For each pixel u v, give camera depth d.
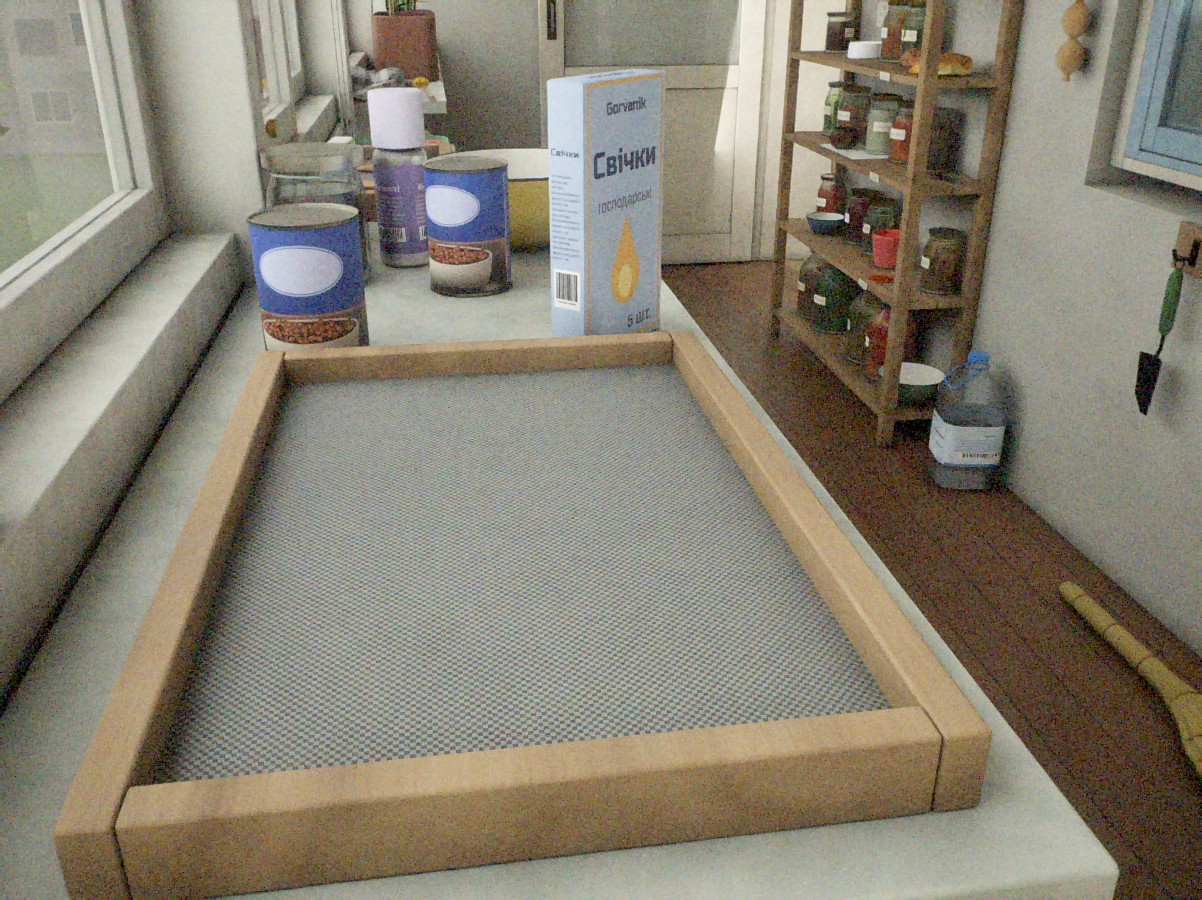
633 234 0.794
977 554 2.405
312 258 0.711
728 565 0.486
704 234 4.738
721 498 0.548
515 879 0.338
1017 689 1.952
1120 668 2.011
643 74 0.756
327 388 0.692
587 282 0.757
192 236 0.943
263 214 0.741
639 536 0.511
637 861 0.345
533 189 1.023
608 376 0.713
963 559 2.385
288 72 1.486
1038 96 2.471
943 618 2.167
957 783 0.360
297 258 0.709
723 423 0.610
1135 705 1.910
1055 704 1.912
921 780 0.356
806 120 4.625
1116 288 2.229
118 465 0.587
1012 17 2.513
